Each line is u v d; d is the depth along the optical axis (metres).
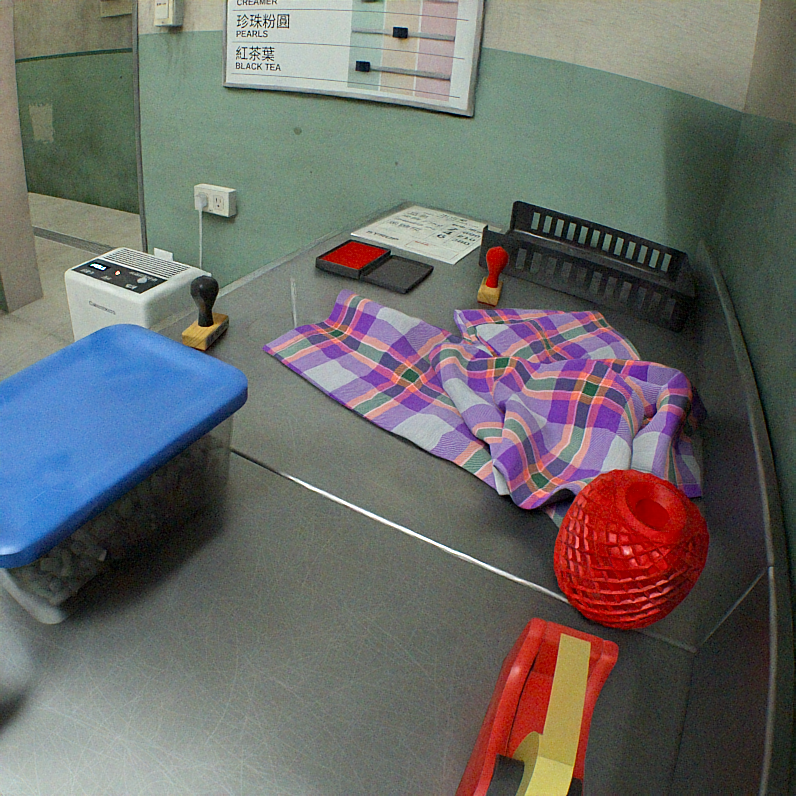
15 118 2.098
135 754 0.264
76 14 3.132
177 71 1.355
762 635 0.224
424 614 0.352
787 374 0.372
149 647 0.323
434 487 0.454
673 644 0.320
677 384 0.464
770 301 0.462
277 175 1.357
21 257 2.422
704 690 0.262
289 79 1.193
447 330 0.678
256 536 0.405
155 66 1.383
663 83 0.789
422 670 0.317
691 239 0.895
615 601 0.307
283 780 0.258
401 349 0.588
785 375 0.377
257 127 1.318
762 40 0.595
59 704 0.283
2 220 2.257
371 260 0.818
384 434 0.509
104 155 3.617
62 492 0.303
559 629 0.280
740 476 0.360
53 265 2.954
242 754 0.270
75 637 0.323
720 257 0.757
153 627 0.336
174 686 0.303
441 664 0.320
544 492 0.423
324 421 0.521
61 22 3.233
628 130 0.873
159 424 0.359
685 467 0.467
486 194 1.100
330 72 1.133
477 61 0.954
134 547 0.390
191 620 0.343
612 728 0.272
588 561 0.319
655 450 0.440
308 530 0.412
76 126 3.633
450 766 0.263
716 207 0.837
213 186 1.468
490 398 0.531
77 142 3.704
